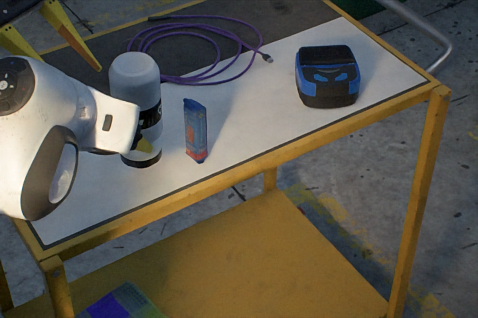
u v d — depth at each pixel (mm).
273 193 2272
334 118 1446
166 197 1304
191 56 1589
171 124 1434
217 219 2199
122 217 1272
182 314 1969
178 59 1581
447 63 1560
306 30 1652
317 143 1417
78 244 1234
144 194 1307
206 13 1701
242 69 1554
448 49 1561
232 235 2156
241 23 1673
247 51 1601
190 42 1624
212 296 2008
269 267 2075
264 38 1633
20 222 1266
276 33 1646
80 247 1240
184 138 1406
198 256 2103
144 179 1331
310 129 1424
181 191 1314
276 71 1547
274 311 1975
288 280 2044
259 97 1491
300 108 1467
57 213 1276
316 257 2100
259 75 1539
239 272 2064
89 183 1325
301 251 2115
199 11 1707
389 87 1512
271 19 1684
